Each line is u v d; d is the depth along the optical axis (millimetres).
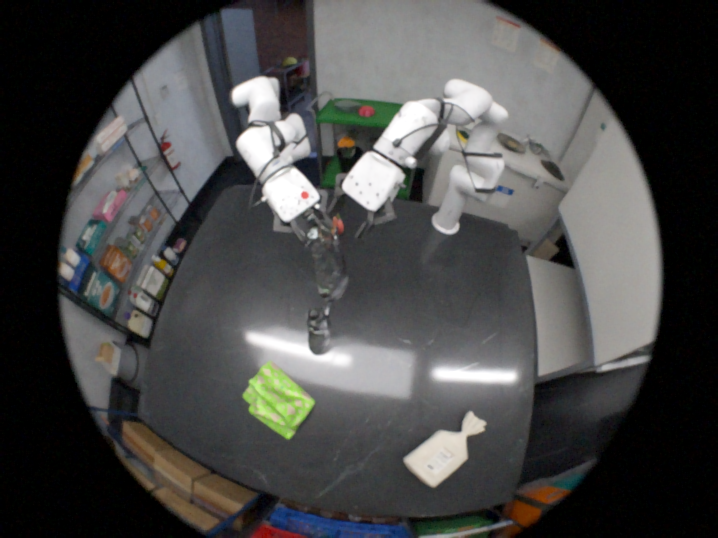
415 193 2259
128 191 952
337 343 785
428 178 1932
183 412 611
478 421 607
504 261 959
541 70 939
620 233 623
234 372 715
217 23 953
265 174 463
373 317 832
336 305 850
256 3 1395
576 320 1387
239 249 955
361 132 2075
